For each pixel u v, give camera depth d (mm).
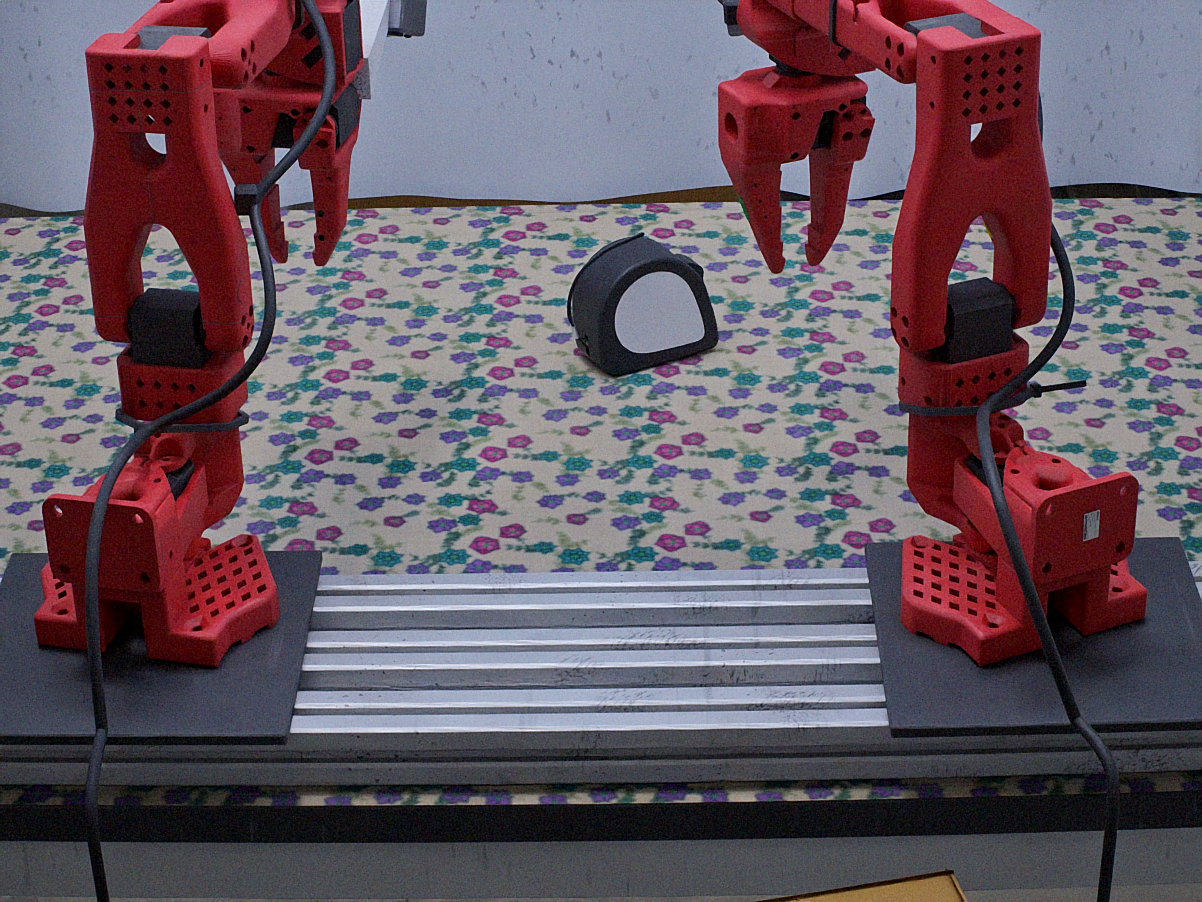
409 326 1481
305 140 1130
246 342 1137
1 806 1091
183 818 1091
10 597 1168
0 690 1102
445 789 1094
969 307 1114
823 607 1160
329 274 1545
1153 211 1596
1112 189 2781
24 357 1461
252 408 1399
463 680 1125
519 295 1512
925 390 1127
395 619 1167
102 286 1130
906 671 1098
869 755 1086
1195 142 1605
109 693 1098
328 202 1276
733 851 1106
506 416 1383
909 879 422
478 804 1084
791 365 1426
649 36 1584
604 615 1164
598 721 1083
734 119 1241
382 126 1622
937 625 1112
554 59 1584
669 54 1592
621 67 1590
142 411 1152
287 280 1539
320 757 1095
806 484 1311
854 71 1230
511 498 1307
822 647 1135
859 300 1495
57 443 1371
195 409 1113
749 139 1222
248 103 1242
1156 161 1622
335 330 1479
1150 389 1391
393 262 1557
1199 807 1080
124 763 1094
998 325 1123
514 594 1172
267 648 1127
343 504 1306
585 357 1441
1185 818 1083
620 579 1180
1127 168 1631
